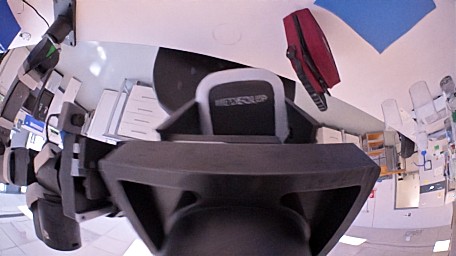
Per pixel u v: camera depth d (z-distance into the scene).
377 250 1.643
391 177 3.054
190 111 0.108
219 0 0.227
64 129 0.130
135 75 1.988
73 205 0.081
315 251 0.061
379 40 0.205
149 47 1.481
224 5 0.237
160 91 0.356
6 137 0.127
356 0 0.156
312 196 0.059
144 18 0.264
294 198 0.054
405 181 4.076
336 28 0.228
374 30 0.191
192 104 0.113
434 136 0.433
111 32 0.291
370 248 1.866
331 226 0.054
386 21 0.158
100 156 0.110
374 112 0.469
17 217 0.738
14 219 0.633
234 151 0.053
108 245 1.805
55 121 2.306
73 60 1.587
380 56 0.241
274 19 0.250
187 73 0.389
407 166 3.908
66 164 0.088
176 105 0.374
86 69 1.823
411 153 0.698
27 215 1.019
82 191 0.094
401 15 0.124
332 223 0.054
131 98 2.000
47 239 0.075
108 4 0.215
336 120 2.526
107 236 2.112
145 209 0.065
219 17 0.263
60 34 0.206
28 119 1.499
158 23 0.280
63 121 0.129
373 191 3.664
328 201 0.060
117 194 0.052
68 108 0.135
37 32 0.209
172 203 0.068
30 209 0.081
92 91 2.509
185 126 0.099
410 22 0.121
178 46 0.346
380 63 0.260
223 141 0.068
